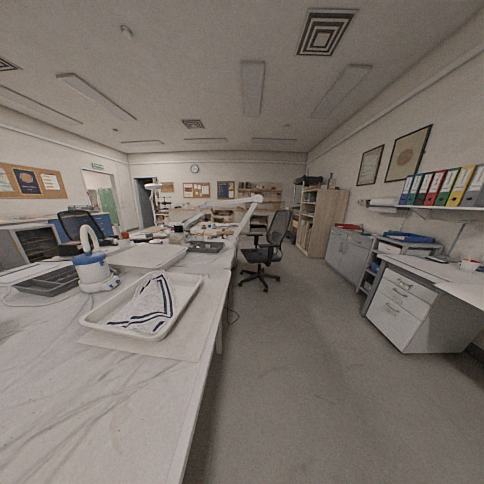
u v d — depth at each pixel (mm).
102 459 209
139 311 510
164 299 612
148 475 199
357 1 1017
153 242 1343
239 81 1900
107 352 385
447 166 1243
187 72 1750
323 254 3143
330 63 1562
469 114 1084
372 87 1854
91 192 6598
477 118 1041
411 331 990
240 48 1441
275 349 1147
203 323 513
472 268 919
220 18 1172
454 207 1012
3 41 1271
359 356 1070
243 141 4059
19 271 793
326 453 609
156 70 1707
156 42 1370
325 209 2819
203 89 2056
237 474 553
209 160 4928
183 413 274
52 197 2996
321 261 2990
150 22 1194
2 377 303
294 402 804
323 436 663
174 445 231
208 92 2120
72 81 1769
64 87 1898
